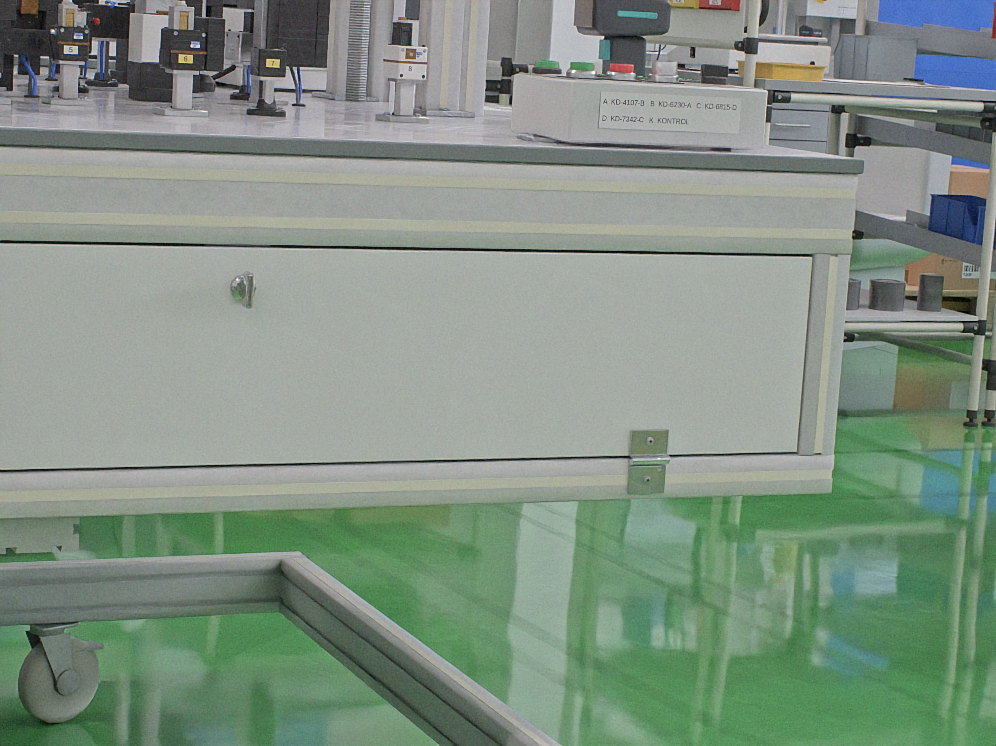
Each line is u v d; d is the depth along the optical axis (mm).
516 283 2130
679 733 3363
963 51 6384
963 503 5175
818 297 2261
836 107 6810
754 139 2229
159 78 2533
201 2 2688
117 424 2002
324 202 2042
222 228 2009
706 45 6010
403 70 2398
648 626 3951
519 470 2162
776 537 4709
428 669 2794
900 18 10779
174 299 2003
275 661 3604
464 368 2124
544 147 2116
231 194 2007
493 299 2124
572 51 9698
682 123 2194
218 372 2030
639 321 2188
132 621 3783
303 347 2058
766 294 2238
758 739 3357
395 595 4055
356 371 2082
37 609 3181
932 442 5940
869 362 7336
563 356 2162
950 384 6969
